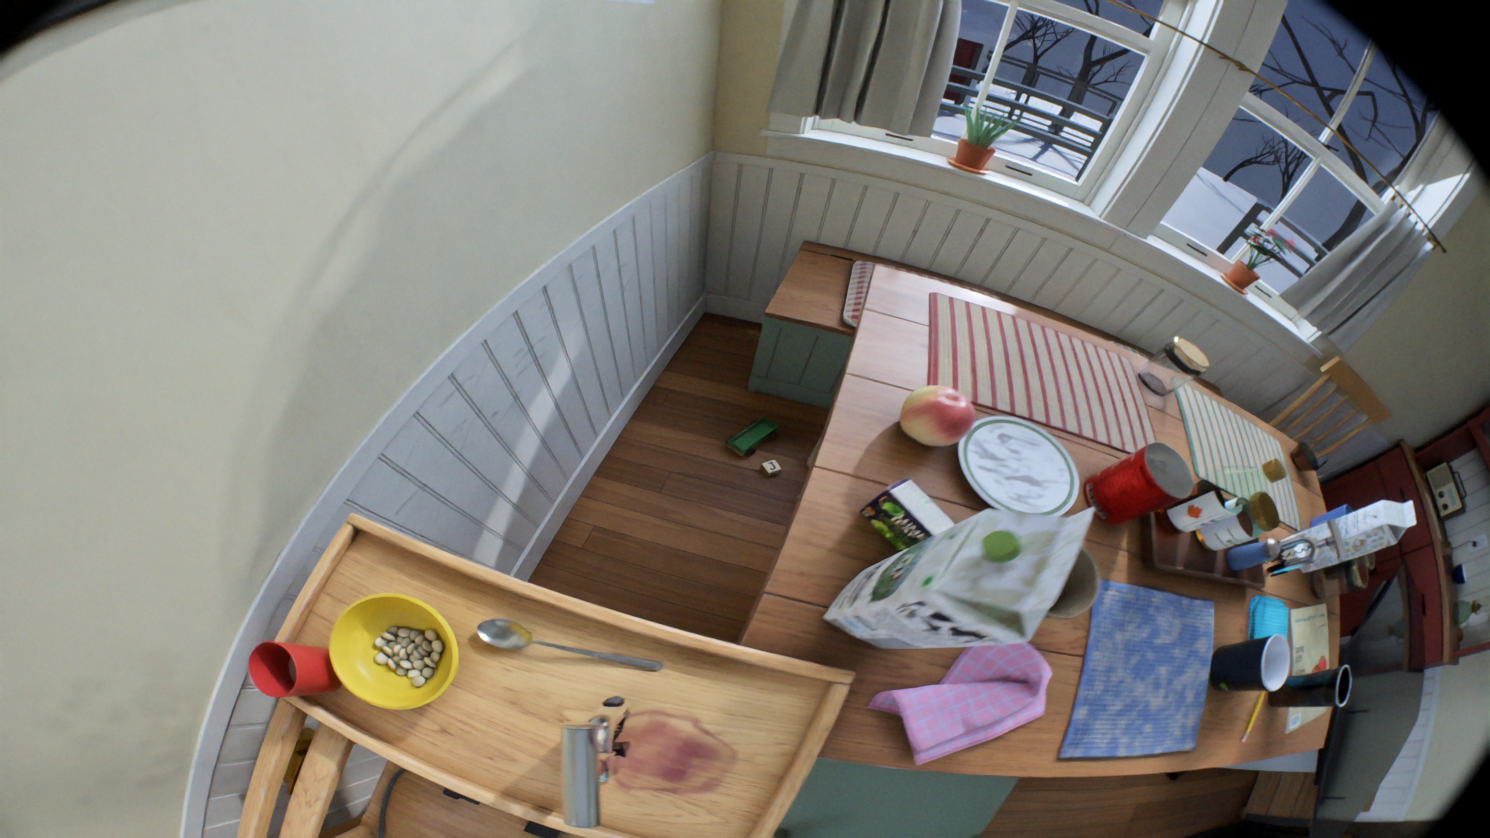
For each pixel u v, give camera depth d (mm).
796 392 1339
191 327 223
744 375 1494
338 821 494
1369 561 270
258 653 265
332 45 143
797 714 320
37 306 92
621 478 1287
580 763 173
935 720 329
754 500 1259
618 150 630
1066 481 462
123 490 204
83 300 125
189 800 203
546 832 374
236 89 117
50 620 127
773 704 325
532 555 1092
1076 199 806
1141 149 513
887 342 585
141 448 214
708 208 1188
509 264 574
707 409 1417
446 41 224
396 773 403
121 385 182
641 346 1242
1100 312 1031
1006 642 203
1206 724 285
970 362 570
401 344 468
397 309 435
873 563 424
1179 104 331
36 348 103
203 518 289
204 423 269
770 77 706
